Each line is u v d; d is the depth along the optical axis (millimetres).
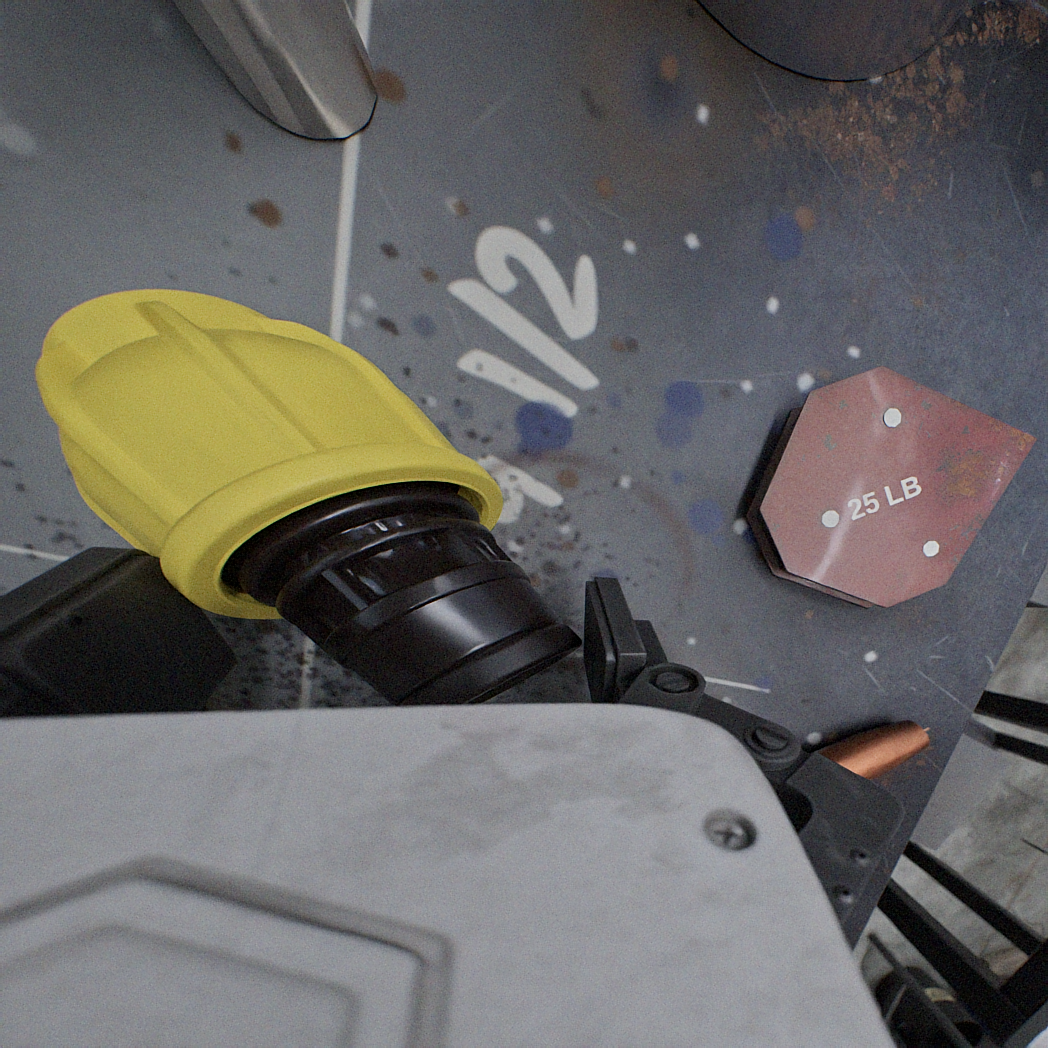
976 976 487
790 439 132
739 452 142
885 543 148
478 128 107
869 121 122
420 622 86
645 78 110
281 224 105
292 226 105
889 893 630
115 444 68
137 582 77
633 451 136
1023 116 129
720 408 137
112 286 102
